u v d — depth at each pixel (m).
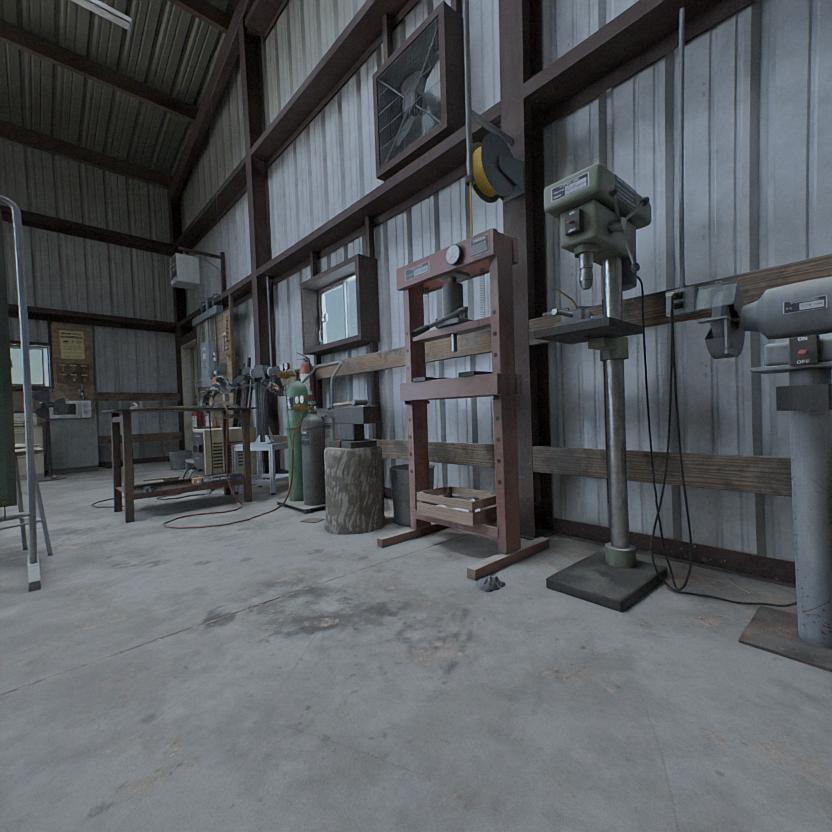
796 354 1.228
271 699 1.112
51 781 0.906
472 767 0.884
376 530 2.645
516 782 0.847
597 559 1.912
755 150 1.794
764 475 1.621
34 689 1.213
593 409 2.292
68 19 5.277
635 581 1.667
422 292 2.511
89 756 0.963
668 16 1.905
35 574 2.001
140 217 7.530
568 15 2.347
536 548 2.137
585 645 1.310
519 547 2.056
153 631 1.496
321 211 4.302
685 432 2.002
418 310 2.487
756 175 1.795
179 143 7.147
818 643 1.276
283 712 1.063
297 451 3.451
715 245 1.881
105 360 7.159
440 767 0.886
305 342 4.242
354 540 2.452
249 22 4.934
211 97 5.913
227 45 5.405
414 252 3.302
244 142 5.661
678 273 2.012
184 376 7.592
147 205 7.605
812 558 1.276
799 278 1.537
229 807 0.820
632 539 2.162
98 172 7.162
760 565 1.796
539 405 2.521
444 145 2.766
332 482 2.618
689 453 1.798
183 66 5.970
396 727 0.998
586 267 1.665
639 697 1.079
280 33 4.793
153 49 5.735
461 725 0.997
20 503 2.506
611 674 1.170
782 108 1.718
